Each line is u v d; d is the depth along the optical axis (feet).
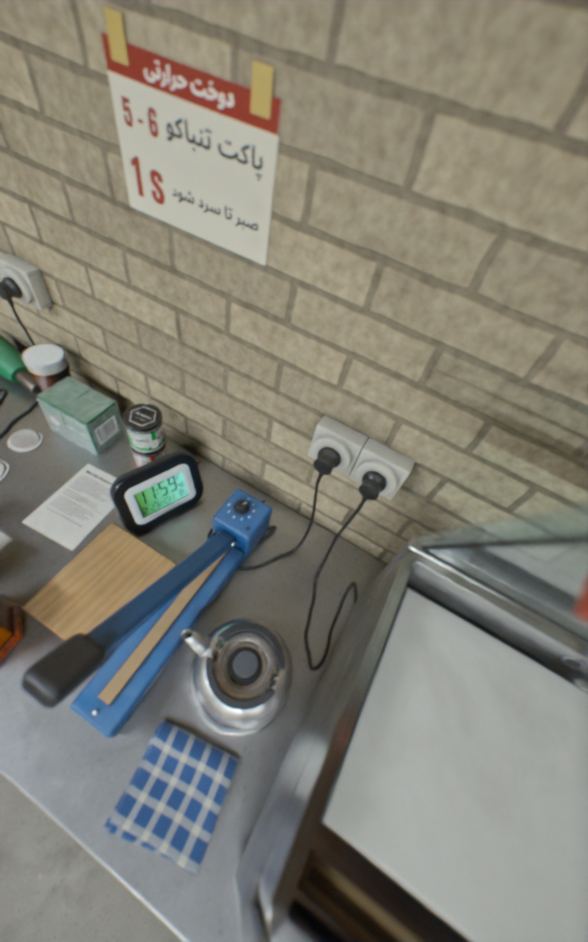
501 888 1.248
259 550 2.676
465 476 1.924
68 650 1.339
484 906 1.217
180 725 1.984
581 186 1.071
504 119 1.062
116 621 1.543
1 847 3.437
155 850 1.696
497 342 1.438
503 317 1.373
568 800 1.423
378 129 1.208
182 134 1.515
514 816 1.365
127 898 3.369
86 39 1.480
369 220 1.386
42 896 3.307
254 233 1.633
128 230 1.973
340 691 1.531
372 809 1.309
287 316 1.832
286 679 1.997
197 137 1.494
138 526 2.536
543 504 1.801
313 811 1.159
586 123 0.999
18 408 3.098
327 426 2.071
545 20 0.933
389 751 1.419
